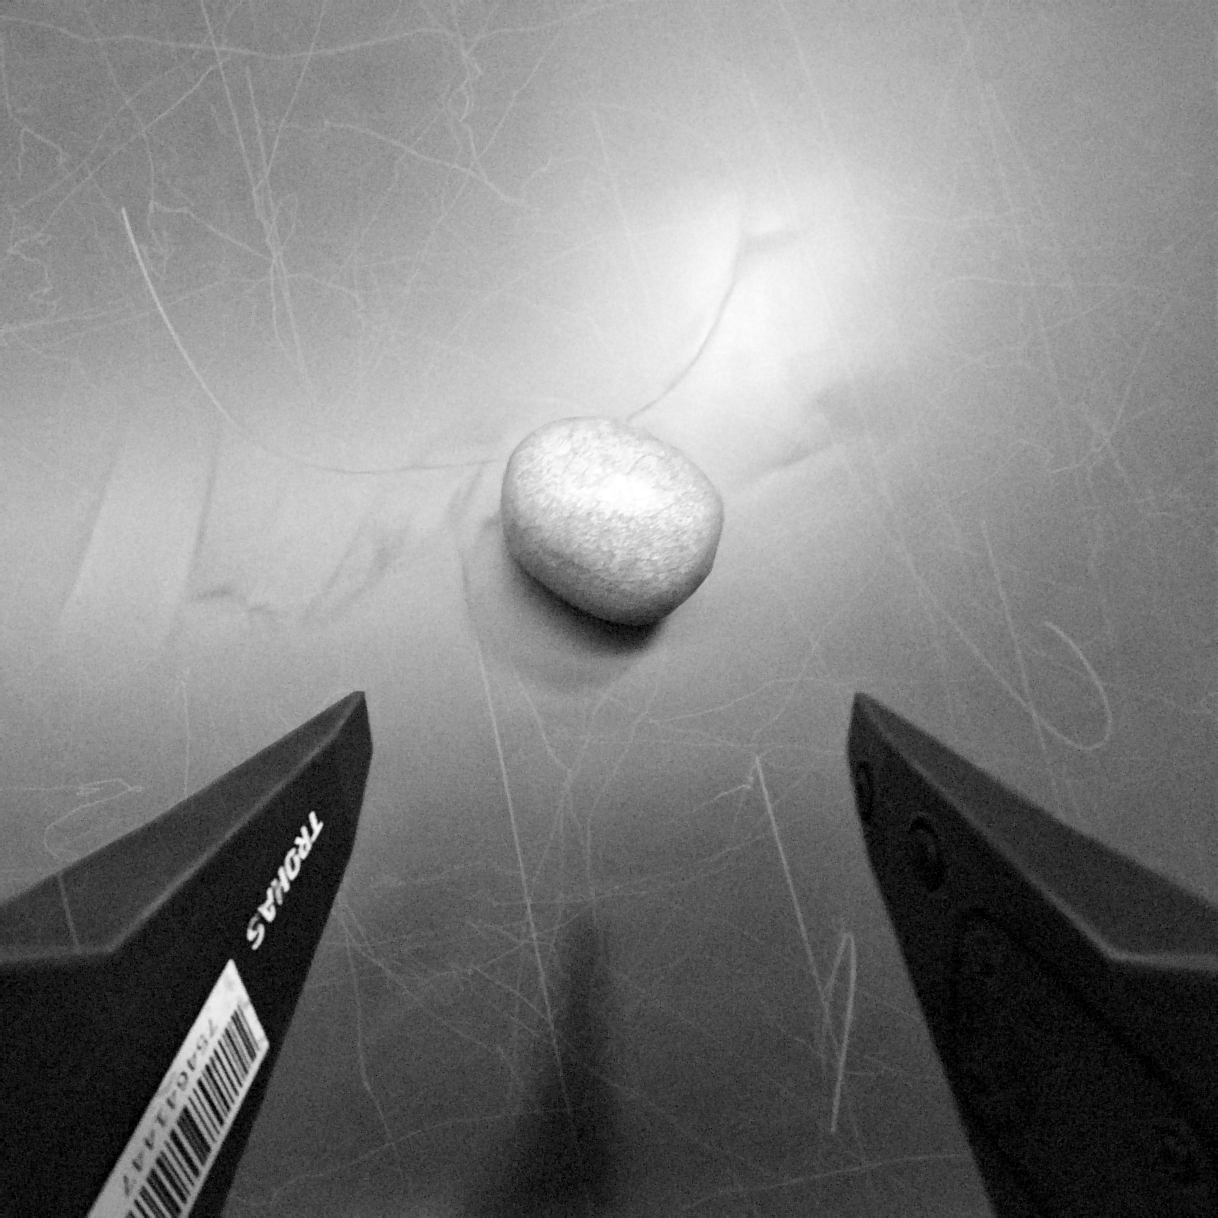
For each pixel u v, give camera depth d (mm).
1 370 208
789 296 228
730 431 224
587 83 227
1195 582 232
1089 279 236
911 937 105
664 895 213
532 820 212
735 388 225
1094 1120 73
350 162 220
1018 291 234
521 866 211
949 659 224
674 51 230
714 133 230
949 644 225
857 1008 215
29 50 215
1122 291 237
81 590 206
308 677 209
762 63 232
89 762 203
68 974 66
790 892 216
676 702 217
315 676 210
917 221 233
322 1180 201
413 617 213
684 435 222
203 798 95
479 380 219
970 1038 93
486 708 213
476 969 208
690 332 225
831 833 218
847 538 224
